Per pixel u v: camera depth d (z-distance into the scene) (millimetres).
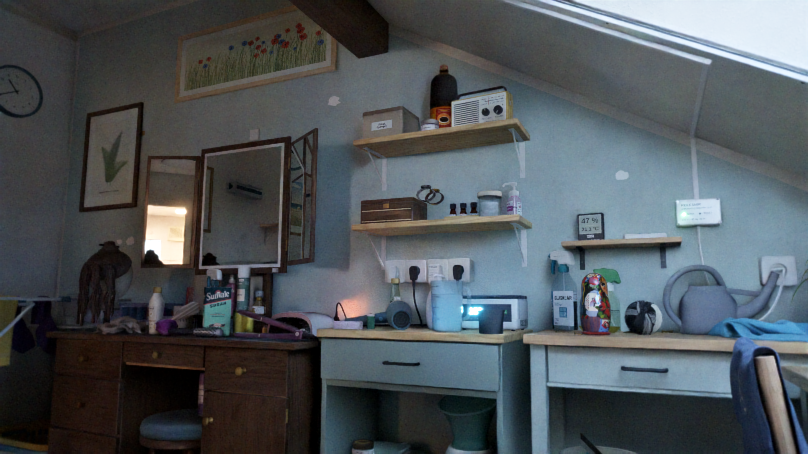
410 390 1582
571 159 1840
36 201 2845
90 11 2870
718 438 1573
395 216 1898
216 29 2596
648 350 1380
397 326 1694
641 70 1403
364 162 2184
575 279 1791
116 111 2845
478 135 1852
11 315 2176
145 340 1914
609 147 1793
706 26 1161
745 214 1608
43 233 2870
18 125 2779
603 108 1814
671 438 1623
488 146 1970
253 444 1694
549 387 1787
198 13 2687
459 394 1520
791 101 1164
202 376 2010
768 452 726
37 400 2803
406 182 2094
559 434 1705
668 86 1416
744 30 1129
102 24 2999
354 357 1649
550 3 1290
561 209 1836
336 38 2082
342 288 2161
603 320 1461
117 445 1954
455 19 1746
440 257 2000
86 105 2977
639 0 1225
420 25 2010
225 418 1752
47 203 2896
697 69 1240
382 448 1791
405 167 2103
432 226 1837
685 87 1368
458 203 1994
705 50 1137
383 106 2176
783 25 1100
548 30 1454
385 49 2175
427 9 1789
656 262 1694
